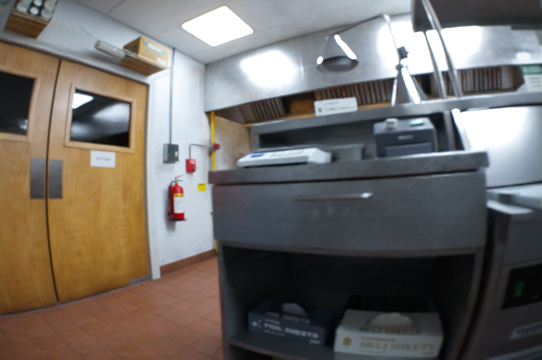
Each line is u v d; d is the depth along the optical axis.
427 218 0.417
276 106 3.662
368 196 0.448
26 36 1.435
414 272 0.790
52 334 1.081
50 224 1.581
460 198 0.386
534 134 0.413
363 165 0.491
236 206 0.648
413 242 0.426
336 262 0.959
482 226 0.354
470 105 0.564
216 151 3.365
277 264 0.970
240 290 0.734
